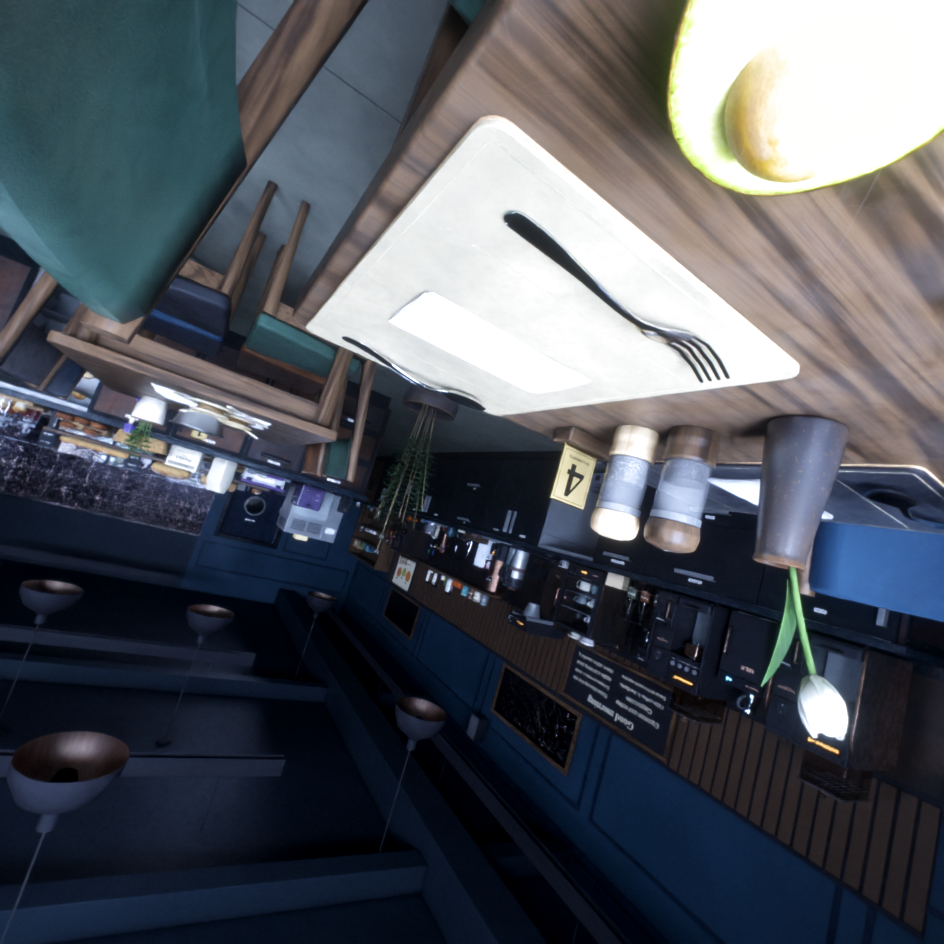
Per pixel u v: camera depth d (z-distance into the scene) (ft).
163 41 0.639
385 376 11.226
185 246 1.109
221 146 1.032
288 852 9.531
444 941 8.538
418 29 3.057
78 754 5.986
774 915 8.085
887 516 1.952
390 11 2.997
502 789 13.897
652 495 10.172
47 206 0.629
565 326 1.162
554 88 0.601
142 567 24.636
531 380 1.528
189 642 18.611
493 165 0.730
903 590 2.353
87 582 22.121
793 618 1.262
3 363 4.281
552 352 1.330
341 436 12.325
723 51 0.409
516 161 0.709
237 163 1.142
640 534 10.108
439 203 0.852
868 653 6.645
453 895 8.734
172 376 4.449
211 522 26.127
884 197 0.617
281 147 4.513
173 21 0.633
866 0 0.351
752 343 1.002
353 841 10.372
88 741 6.071
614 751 11.475
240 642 20.202
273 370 7.053
